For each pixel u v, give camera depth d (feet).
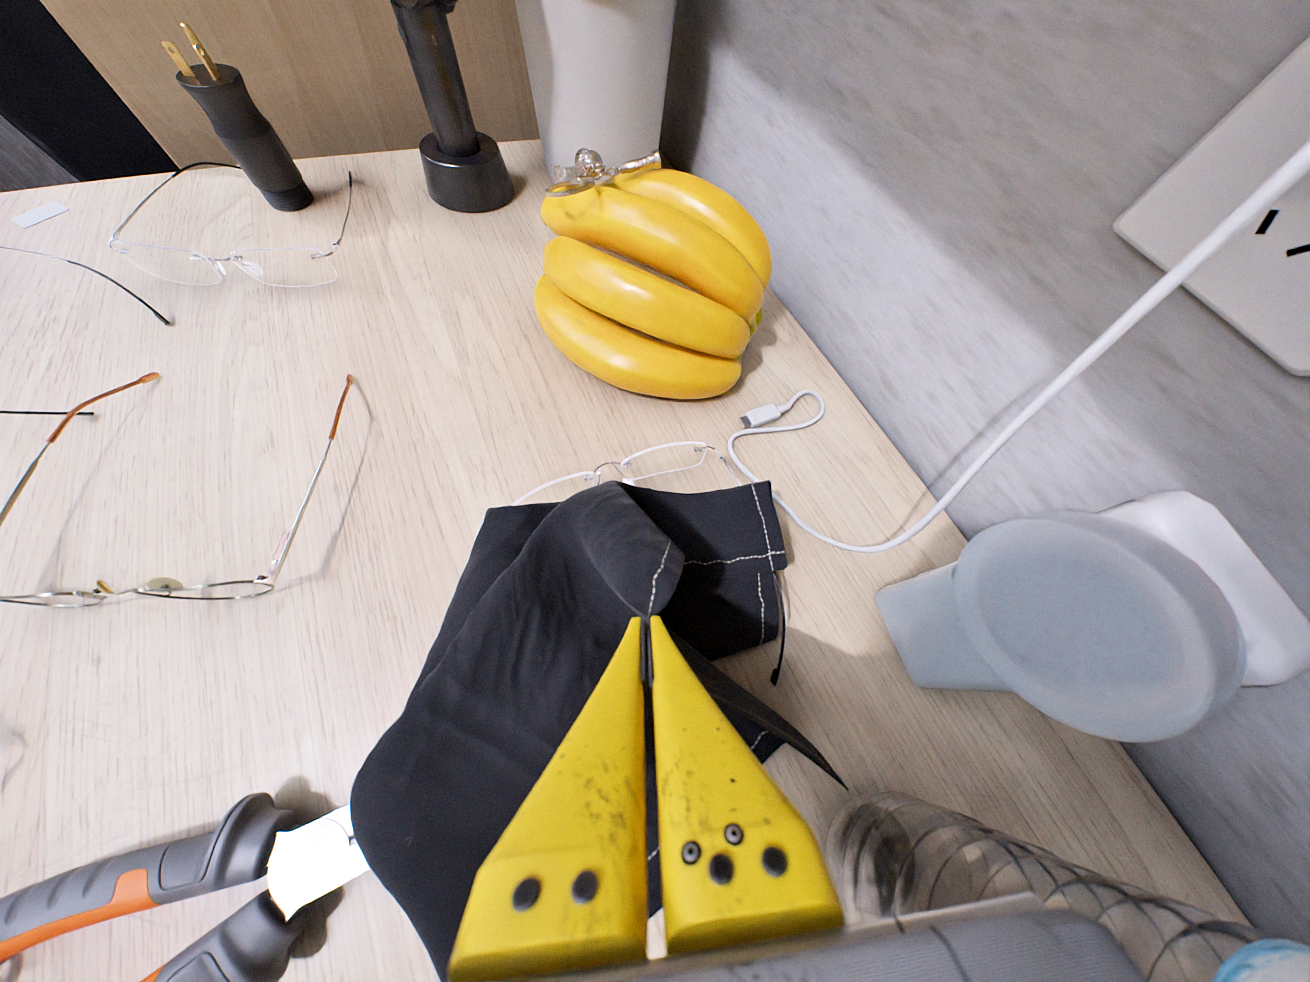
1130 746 0.726
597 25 0.844
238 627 0.601
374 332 0.879
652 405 0.903
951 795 0.647
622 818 0.241
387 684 0.600
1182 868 0.646
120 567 0.610
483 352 0.898
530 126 1.437
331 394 0.797
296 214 1.005
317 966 0.462
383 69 1.157
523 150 1.279
